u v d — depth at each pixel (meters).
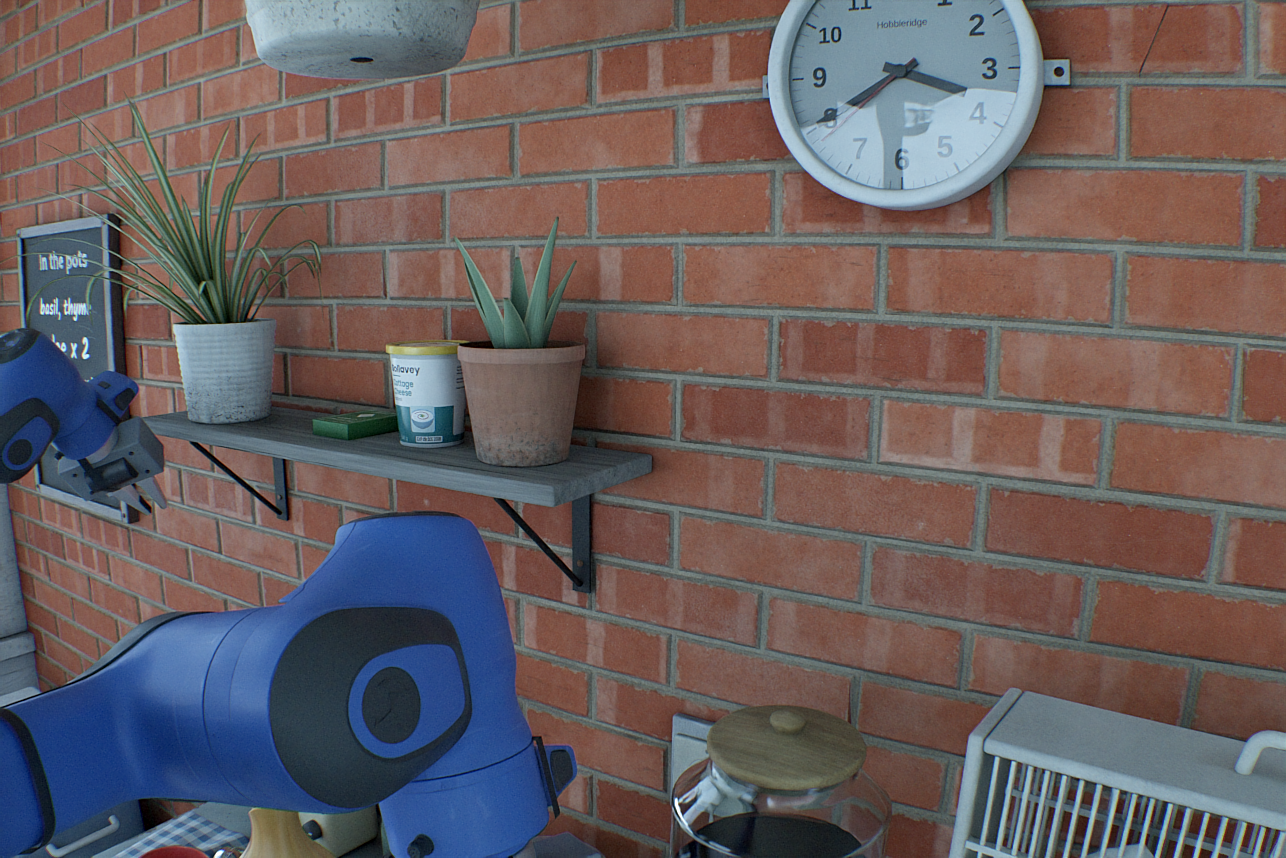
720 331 0.914
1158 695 0.729
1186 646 0.712
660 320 0.948
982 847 0.617
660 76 0.904
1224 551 0.687
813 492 0.885
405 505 1.193
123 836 1.626
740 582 0.948
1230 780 0.523
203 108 1.320
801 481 0.891
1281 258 0.633
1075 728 0.614
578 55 0.951
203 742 0.369
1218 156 0.645
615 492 1.010
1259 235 0.637
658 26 0.896
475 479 0.876
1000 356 0.770
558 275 1.008
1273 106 0.614
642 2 0.900
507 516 1.100
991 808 0.614
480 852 0.433
